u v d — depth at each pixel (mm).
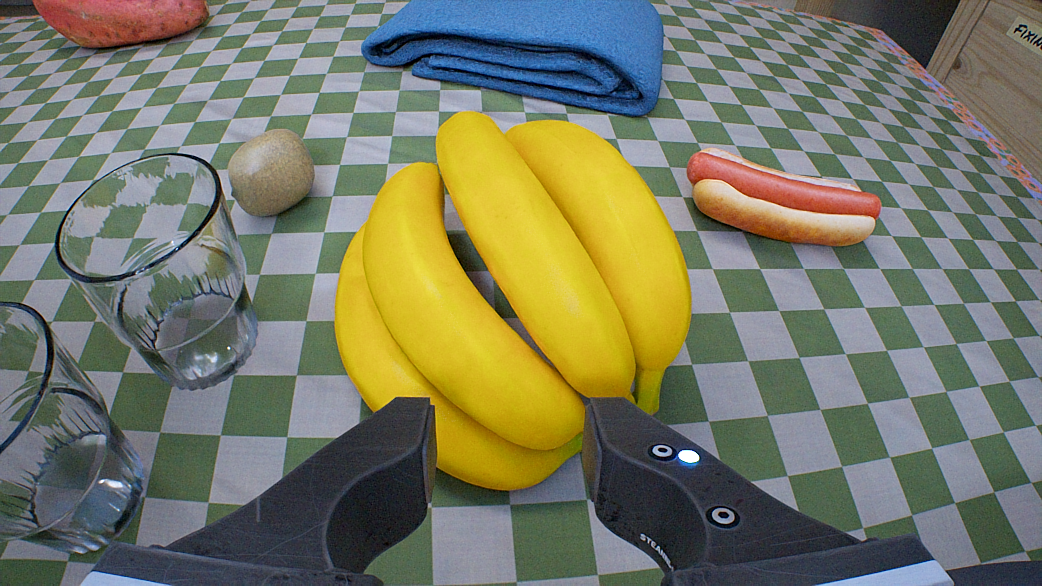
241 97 390
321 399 235
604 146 220
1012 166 452
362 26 480
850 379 264
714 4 601
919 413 252
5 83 408
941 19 1117
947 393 261
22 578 164
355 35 467
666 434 117
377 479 104
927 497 221
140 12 414
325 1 521
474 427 200
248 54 438
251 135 358
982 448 239
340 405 235
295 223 305
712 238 324
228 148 347
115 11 406
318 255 290
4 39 472
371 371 210
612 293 200
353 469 102
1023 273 338
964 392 262
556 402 188
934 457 235
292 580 63
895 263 327
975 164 437
